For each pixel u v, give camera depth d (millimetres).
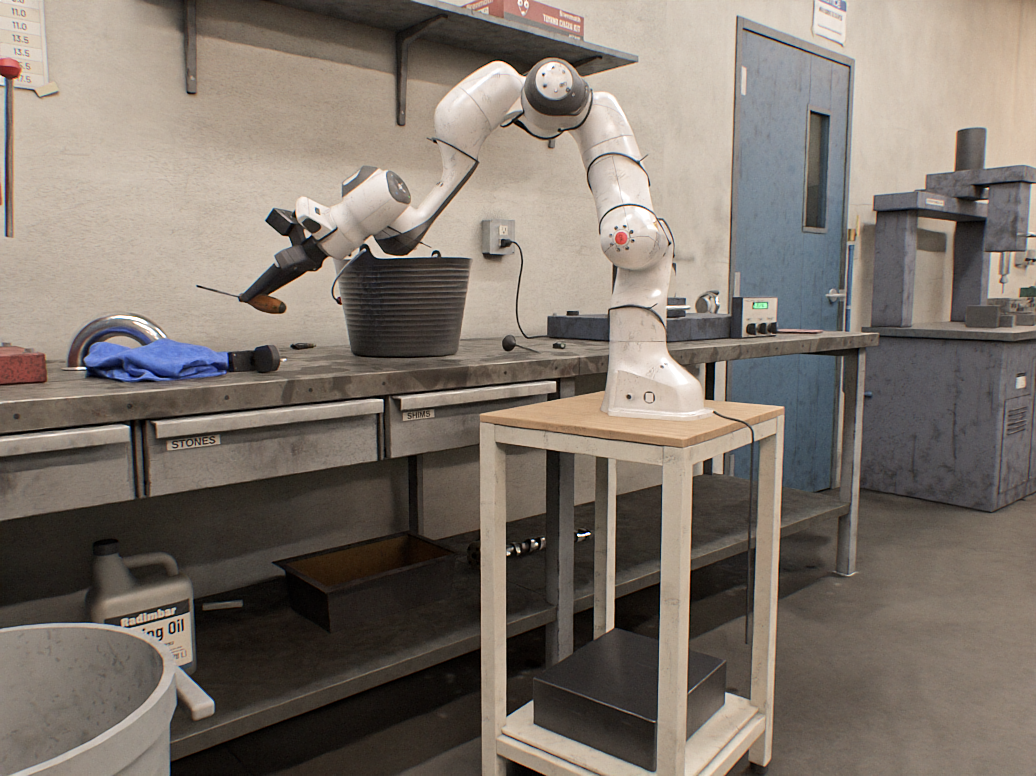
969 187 4196
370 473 2415
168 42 1942
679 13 3142
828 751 1850
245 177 2092
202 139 2014
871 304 4373
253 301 1561
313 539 2311
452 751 1851
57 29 1790
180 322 2018
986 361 3776
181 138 1981
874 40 4144
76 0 1809
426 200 1612
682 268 3291
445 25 2271
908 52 4396
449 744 1880
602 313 3008
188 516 2073
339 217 1475
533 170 2727
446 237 2519
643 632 2490
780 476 1703
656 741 1510
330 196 2252
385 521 2465
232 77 2048
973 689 2134
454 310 1903
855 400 2899
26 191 1779
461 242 2558
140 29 1900
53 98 1797
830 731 1933
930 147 4673
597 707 1577
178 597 1602
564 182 2824
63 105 1811
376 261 1799
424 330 1855
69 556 1900
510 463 2775
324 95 2214
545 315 2821
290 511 2257
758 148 3563
